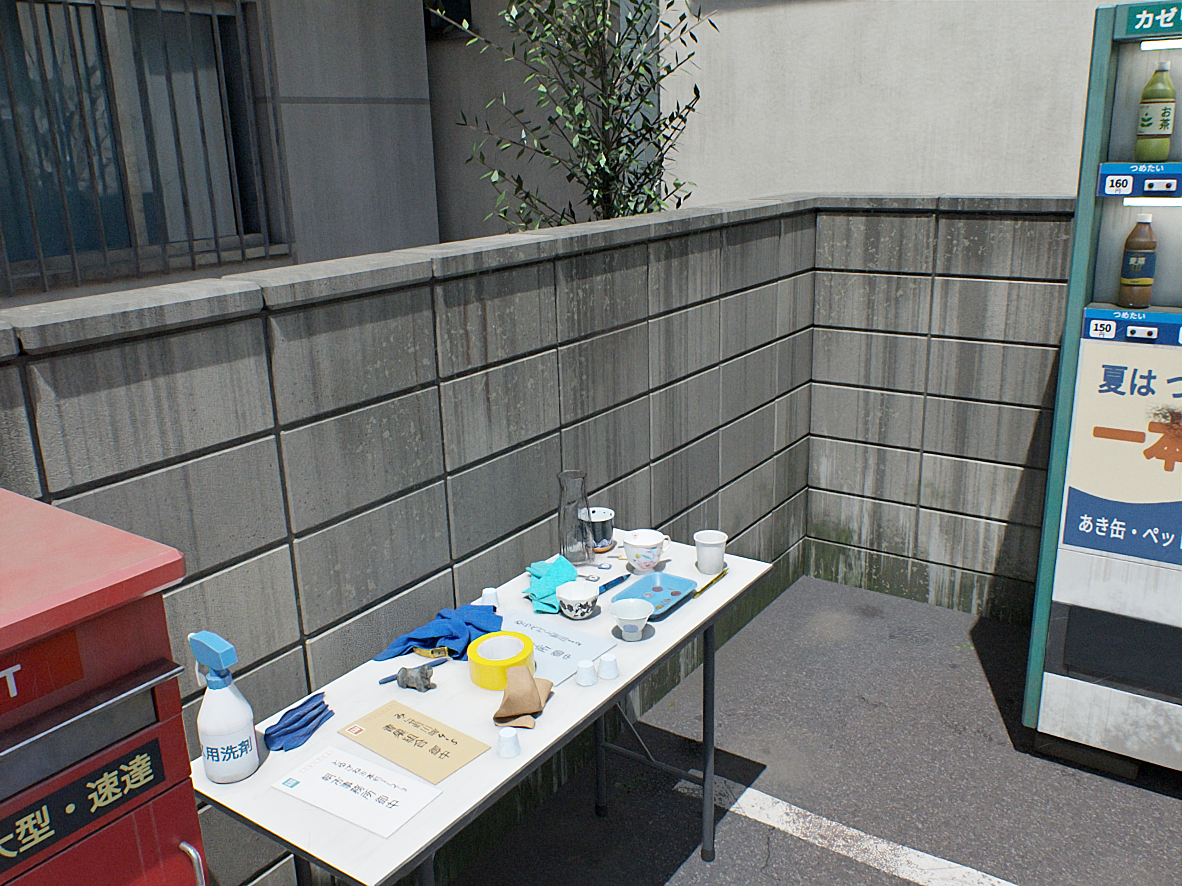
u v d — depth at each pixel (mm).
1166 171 2142
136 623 961
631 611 1945
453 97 4671
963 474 3373
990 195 3106
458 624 1914
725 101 3903
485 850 2389
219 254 3738
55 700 904
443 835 1401
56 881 929
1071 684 2536
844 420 3572
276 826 1420
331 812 1443
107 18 3405
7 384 1344
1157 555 2343
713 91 3921
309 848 1373
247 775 1529
